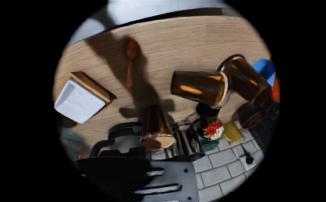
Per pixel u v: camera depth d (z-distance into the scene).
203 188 0.426
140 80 0.242
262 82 0.173
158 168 0.086
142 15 0.299
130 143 0.297
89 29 0.289
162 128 0.235
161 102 0.304
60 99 0.181
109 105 0.277
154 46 0.195
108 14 0.275
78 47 0.166
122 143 0.294
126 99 0.273
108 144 0.284
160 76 0.244
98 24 0.287
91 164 0.073
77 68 0.192
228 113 0.418
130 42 0.178
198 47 0.211
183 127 0.366
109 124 0.333
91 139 0.380
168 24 0.172
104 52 0.184
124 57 0.199
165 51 0.206
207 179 0.452
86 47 0.170
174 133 0.371
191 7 0.302
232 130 0.441
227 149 0.546
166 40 0.191
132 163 0.074
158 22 0.168
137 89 0.258
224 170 0.468
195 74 0.206
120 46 0.184
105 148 0.448
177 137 0.352
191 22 0.175
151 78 0.243
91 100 0.228
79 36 0.293
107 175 0.071
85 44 0.166
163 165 0.074
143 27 0.169
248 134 0.585
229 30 0.193
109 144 0.287
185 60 0.227
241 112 0.376
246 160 0.468
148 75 0.236
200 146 0.323
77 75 0.177
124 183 0.070
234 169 0.461
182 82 0.201
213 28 0.187
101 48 0.178
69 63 0.180
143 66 0.220
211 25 0.183
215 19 0.175
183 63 0.231
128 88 0.251
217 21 0.178
